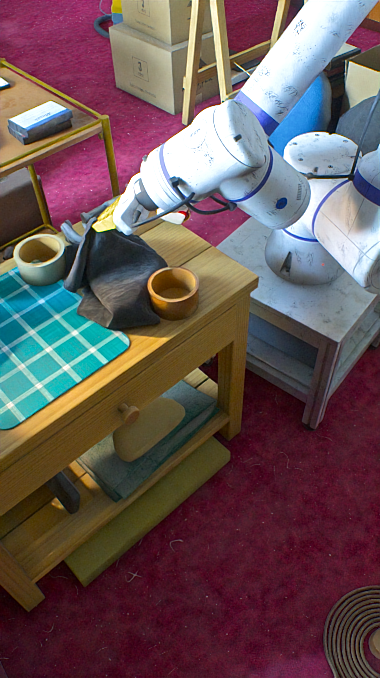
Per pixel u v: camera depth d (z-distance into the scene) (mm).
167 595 1174
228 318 1025
